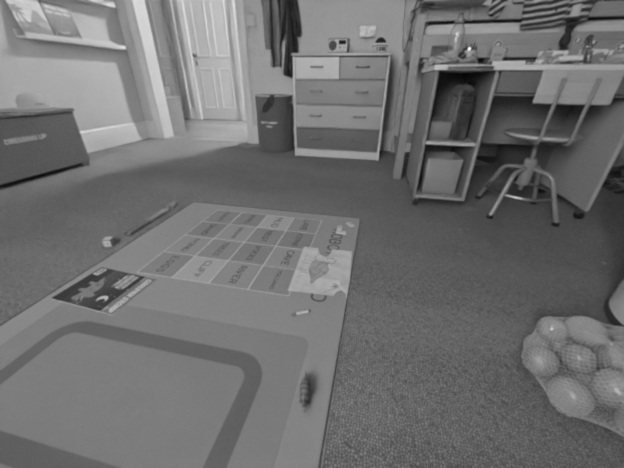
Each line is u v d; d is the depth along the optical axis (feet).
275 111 8.733
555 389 2.037
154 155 8.900
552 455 1.831
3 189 6.091
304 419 2.000
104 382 2.231
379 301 3.096
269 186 6.403
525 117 5.657
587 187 4.802
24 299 3.078
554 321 2.333
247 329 2.716
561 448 1.867
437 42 5.563
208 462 1.771
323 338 2.629
